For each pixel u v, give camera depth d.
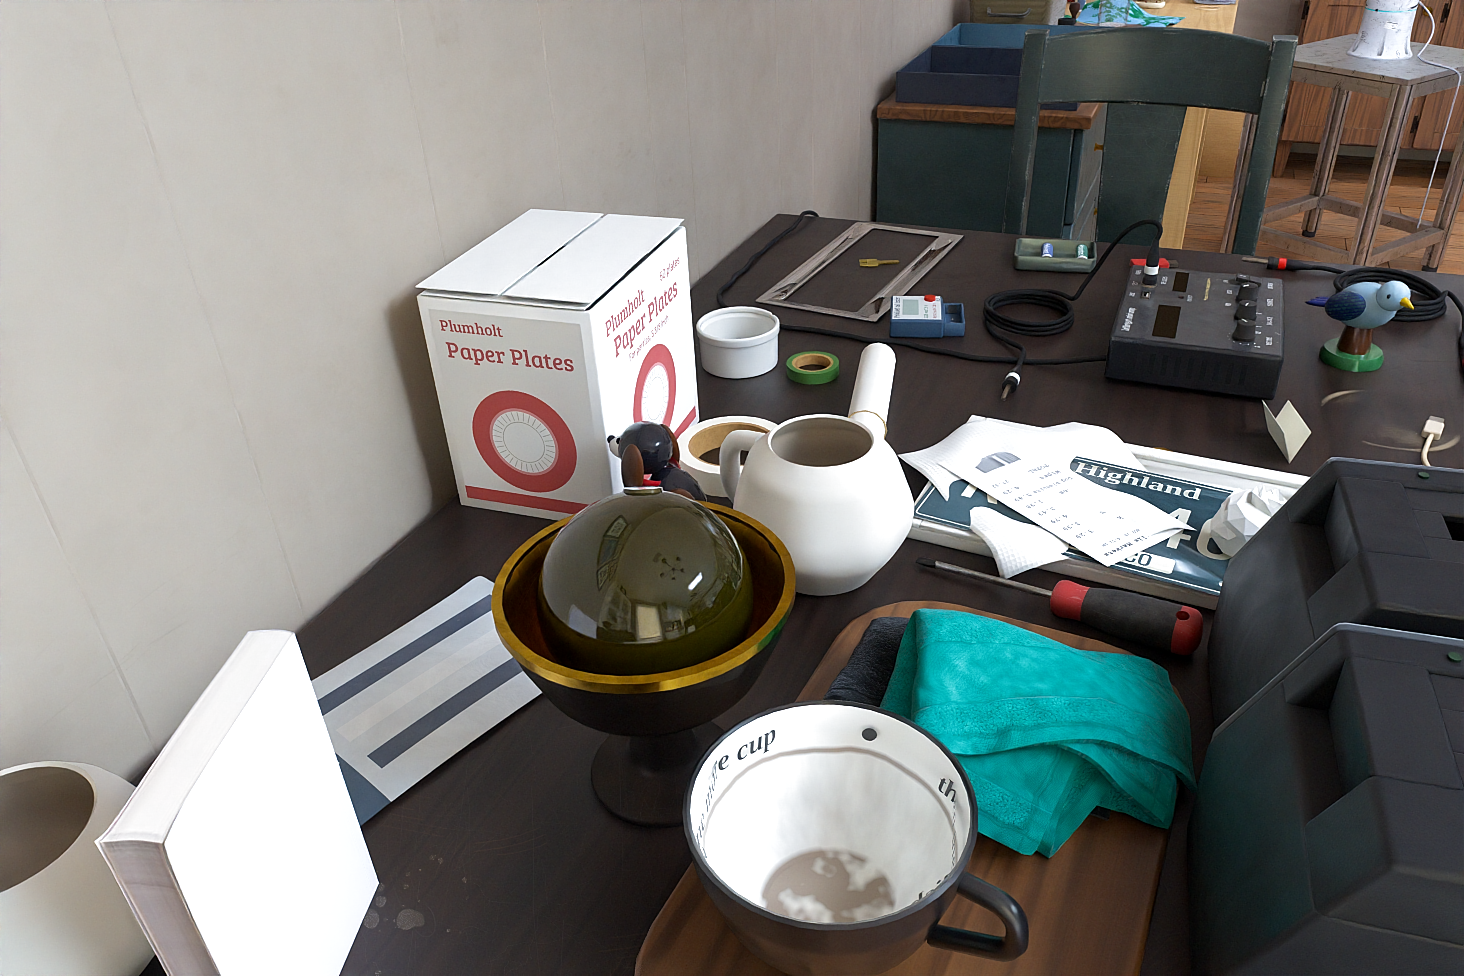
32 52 0.595
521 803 0.678
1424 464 0.936
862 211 2.105
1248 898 0.489
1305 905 0.450
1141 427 1.034
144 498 0.712
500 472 0.939
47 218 0.619
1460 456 0.964
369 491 0.917
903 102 2.036
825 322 1.275
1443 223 3.166
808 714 0.595
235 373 0.764
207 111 0.705
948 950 0.562
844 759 0.603
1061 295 1.266
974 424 1.010
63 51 0.611
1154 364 1.081
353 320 0.864
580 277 0.866
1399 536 0.594
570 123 1.104
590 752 0.712
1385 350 1.146
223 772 0.472
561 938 0.595
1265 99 1.546
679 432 1.037
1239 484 0.921
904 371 1.158
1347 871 0.437
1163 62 1.617
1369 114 3.830
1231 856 0.518
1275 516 0.702
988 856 0.611
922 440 1.033
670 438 0.847
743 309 1.207
